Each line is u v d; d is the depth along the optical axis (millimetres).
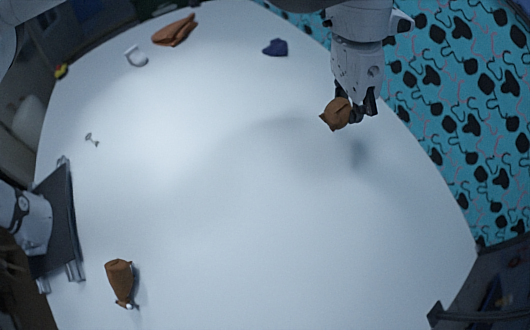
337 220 415
